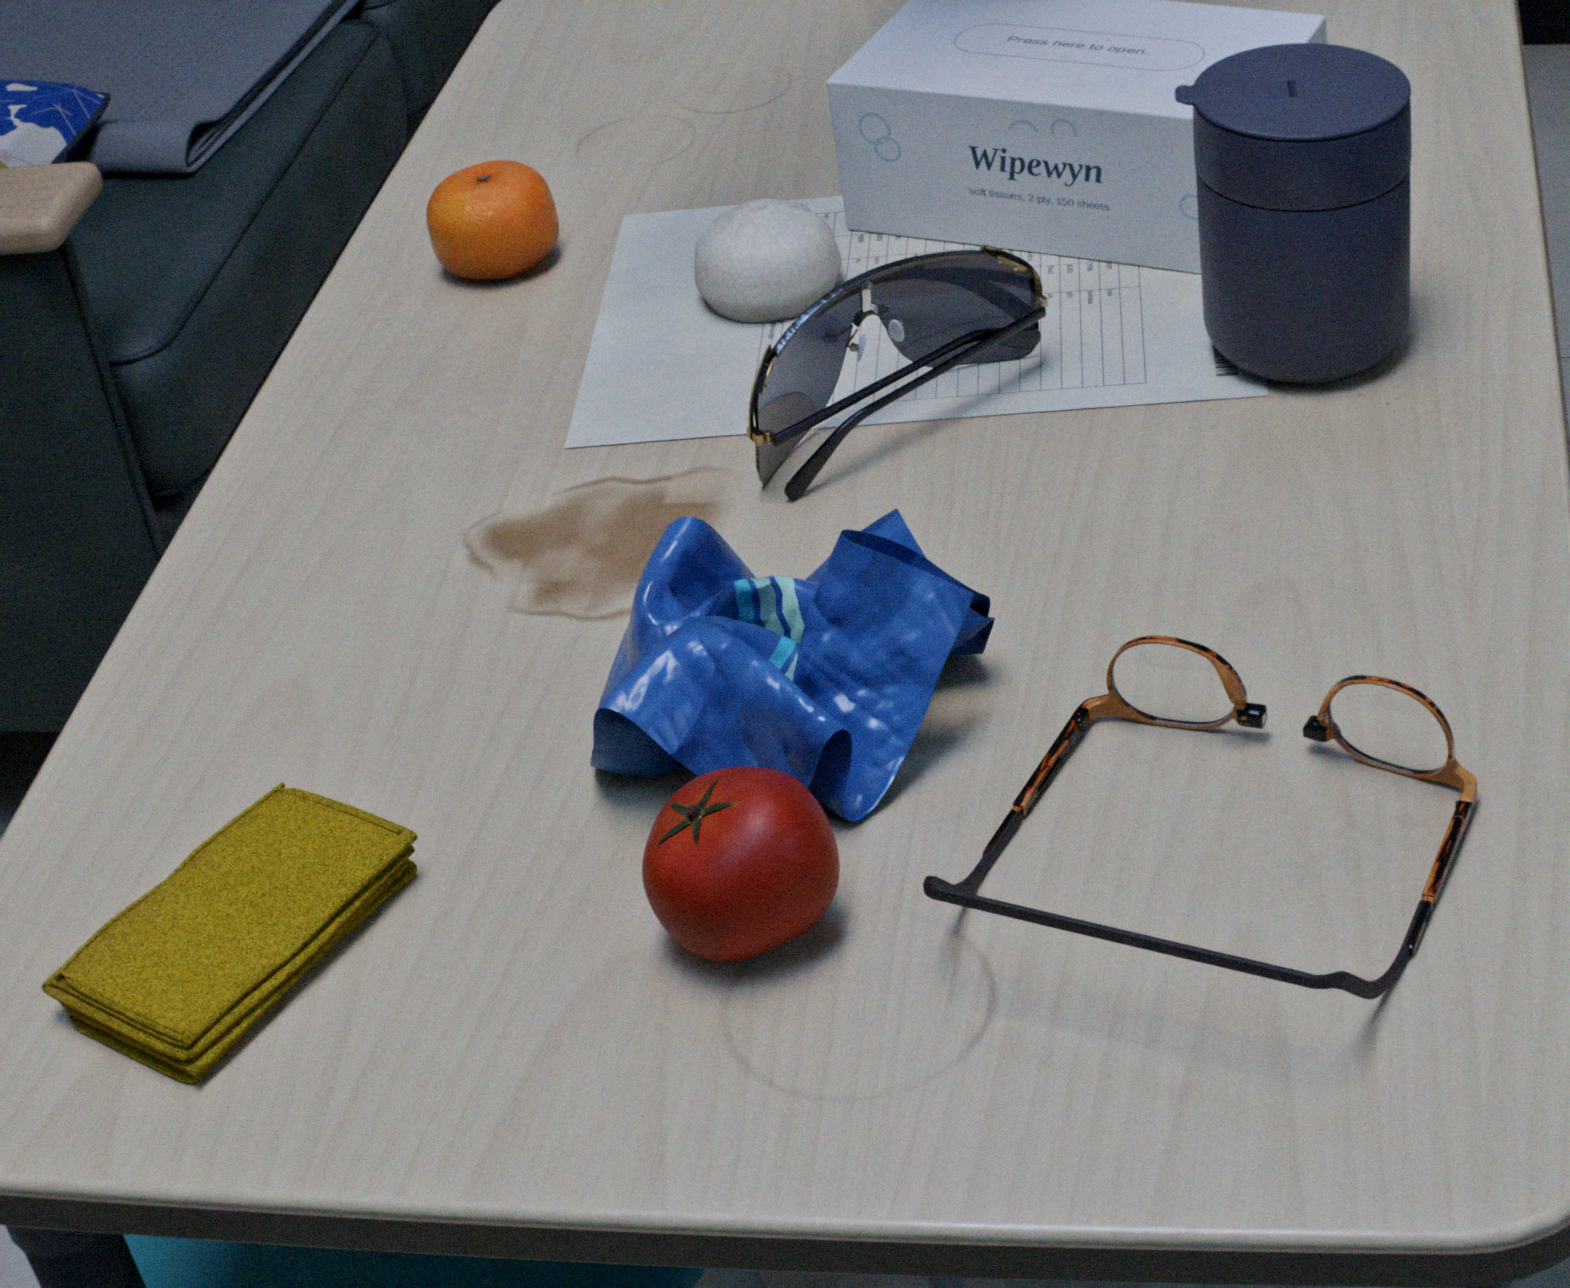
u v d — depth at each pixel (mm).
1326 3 1454
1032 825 956
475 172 1318
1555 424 1108
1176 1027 869
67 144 2169
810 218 1254
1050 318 1224
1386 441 1114
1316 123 1080
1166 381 1170
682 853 894
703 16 1544
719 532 1126
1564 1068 830
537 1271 1210
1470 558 1043
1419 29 1416
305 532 1169
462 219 1295
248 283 2129
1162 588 1055
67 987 930
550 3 1591
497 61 1534
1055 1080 858
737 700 961
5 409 1935
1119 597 1054
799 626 1025
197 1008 912
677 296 1285
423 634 1097
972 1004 890
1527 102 1342
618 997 915
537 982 926
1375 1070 842
